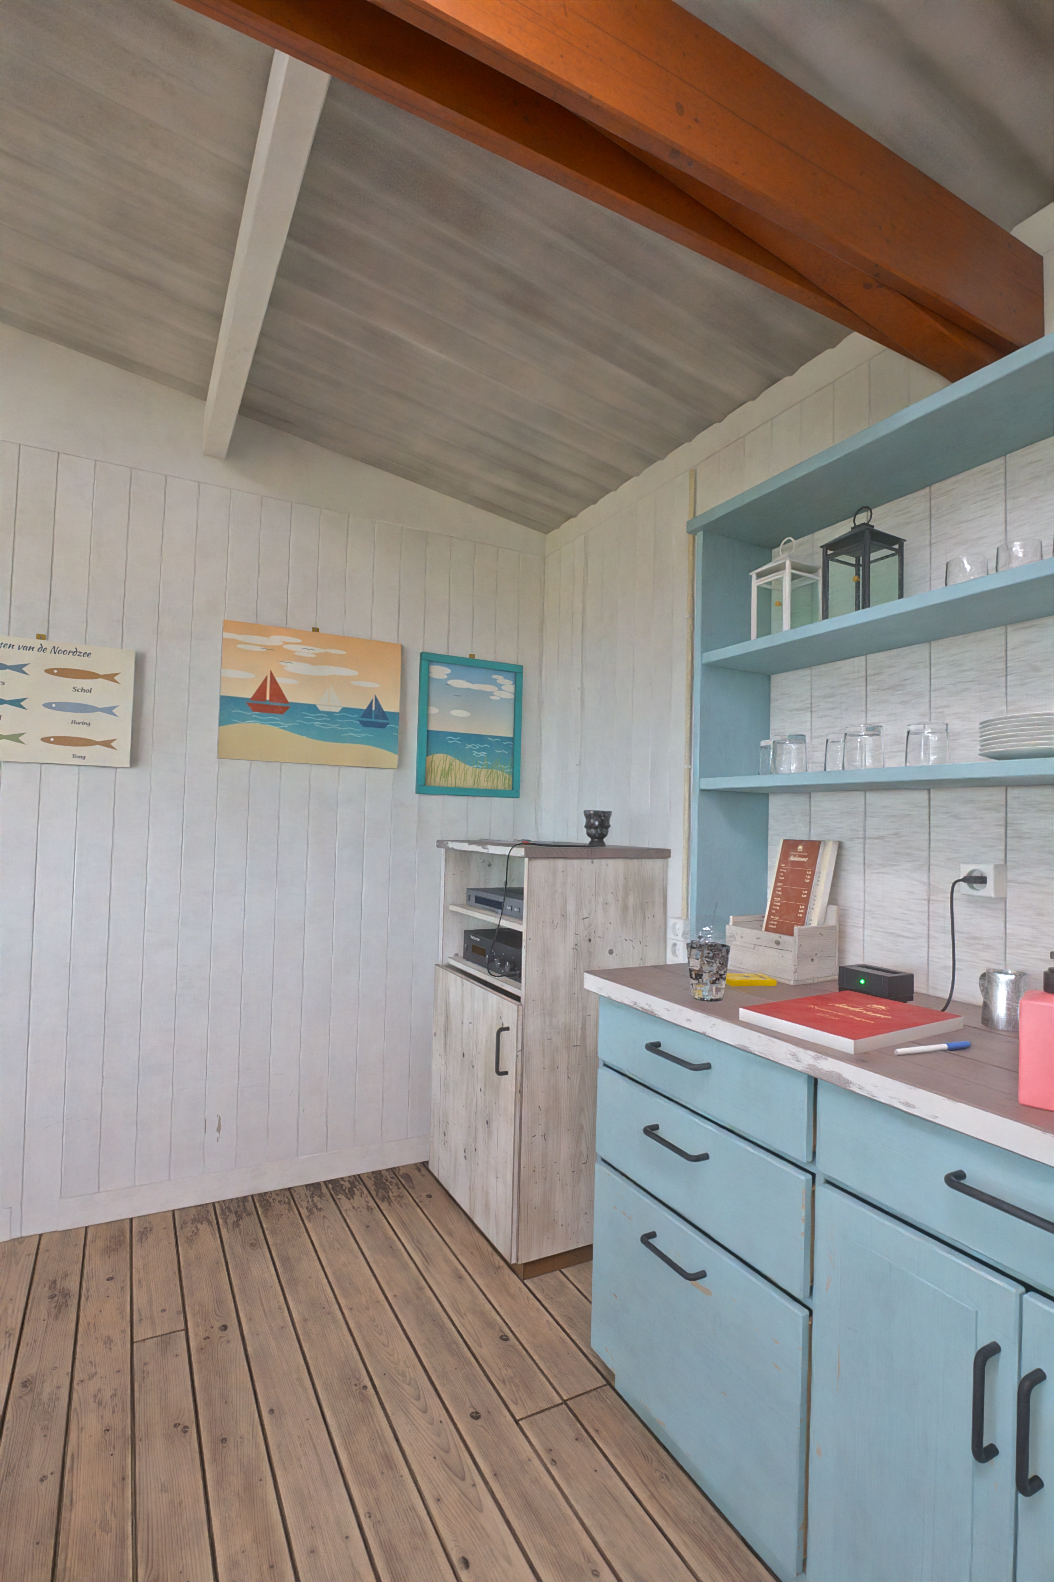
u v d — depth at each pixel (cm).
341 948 258.6
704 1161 131.1
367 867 263.4
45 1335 173.4
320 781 256.3
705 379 198.3
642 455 238.3
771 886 175.8
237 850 243.2
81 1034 221.4
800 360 184.6
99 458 226.7
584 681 270.3
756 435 198.8
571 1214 206.0
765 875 186.5
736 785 166.2
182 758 236.1
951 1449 89.8
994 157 129.8
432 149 142.1
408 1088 268.8
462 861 257.5
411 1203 240.4
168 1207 230.8
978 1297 88.4
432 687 274.8
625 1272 149.7
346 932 259.5
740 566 184.6
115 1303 186.0
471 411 227.2
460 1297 193.0
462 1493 135.7
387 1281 198.9
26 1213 214.0
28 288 197.9
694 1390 130.6
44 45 132.7
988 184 133.8
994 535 140.2
